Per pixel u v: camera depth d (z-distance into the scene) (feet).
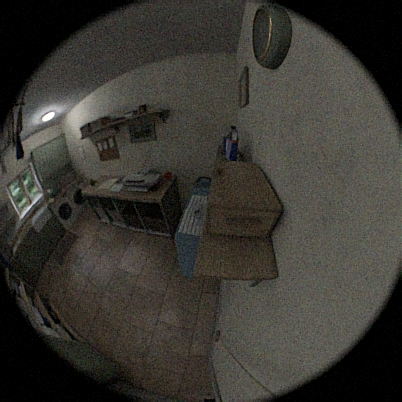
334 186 0.348
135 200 5.057
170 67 2.918
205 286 4.448
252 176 1.240
